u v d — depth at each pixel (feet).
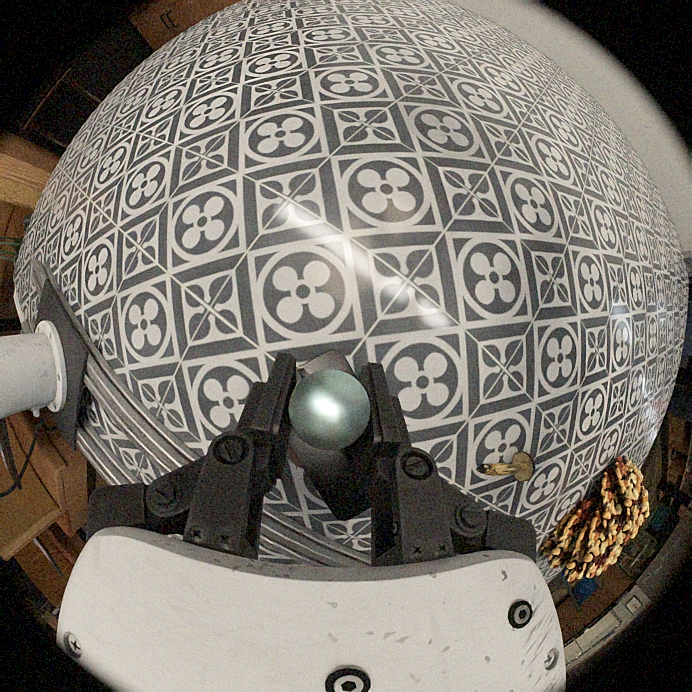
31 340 0.416
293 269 0.630
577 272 0.606
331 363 0.372
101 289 0.637
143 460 0.717
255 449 0.201
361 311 0.642
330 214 0.610
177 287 0.637
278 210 0.609
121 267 0.628
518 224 0.596
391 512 0.203
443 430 0.679
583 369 0.651
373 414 0.231
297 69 0.519
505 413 0.672
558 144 0.525
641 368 0.643
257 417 0.201
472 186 0.586
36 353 0.428
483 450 0.688
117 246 0.617
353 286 0.634
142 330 0.655
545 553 0.732
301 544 0.636
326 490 0.333
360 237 0.617
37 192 0.599
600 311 0.620
